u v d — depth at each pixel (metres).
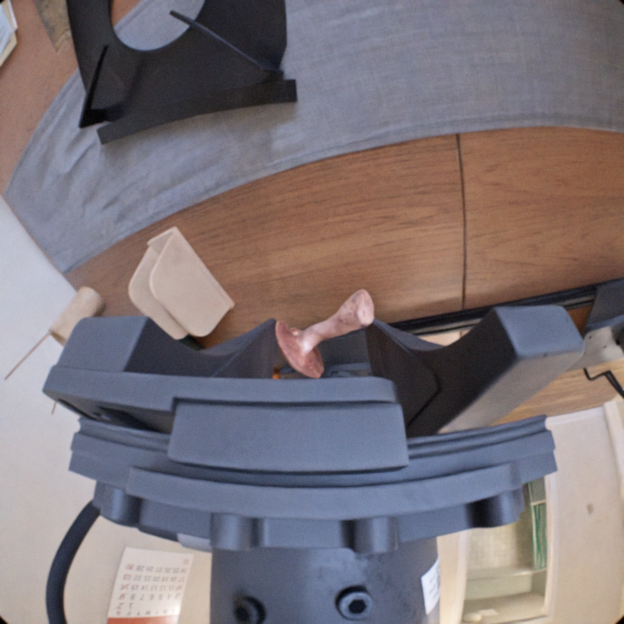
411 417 0.082
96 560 0.380
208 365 0.068
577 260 0.223
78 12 0.100
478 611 1.884
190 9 0.124
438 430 0.065
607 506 1.192
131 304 0.449
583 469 1.580
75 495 0.411
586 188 0.167
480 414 0.056
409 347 0.086
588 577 0.842
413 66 0.146
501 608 1.800
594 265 0.219
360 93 0.171
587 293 0.233
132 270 0.377
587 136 0.133
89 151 0.229
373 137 0.197
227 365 0.078
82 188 0.269
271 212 0.270
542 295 0.268
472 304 0.308
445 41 0.125
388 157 0.208
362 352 0.376
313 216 0.266
